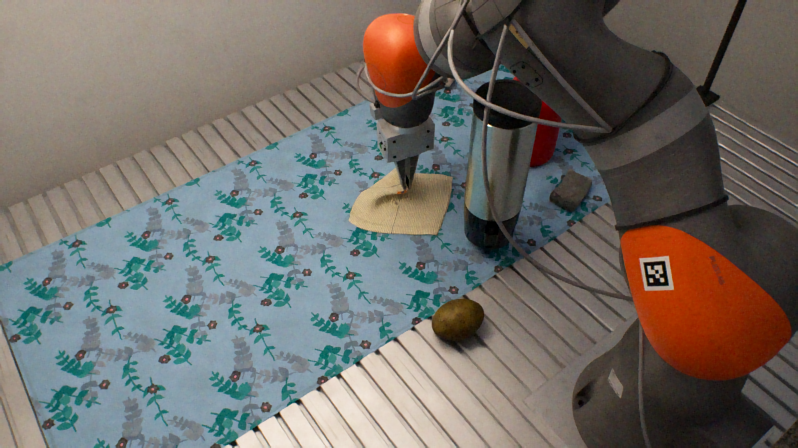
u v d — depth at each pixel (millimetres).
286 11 1587
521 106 1009
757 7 1884
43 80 1336
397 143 1186
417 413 1050
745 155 1471
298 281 1234
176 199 1386
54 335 1154
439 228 1320
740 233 704
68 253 1285
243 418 1045
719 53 1512
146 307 1195
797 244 709
